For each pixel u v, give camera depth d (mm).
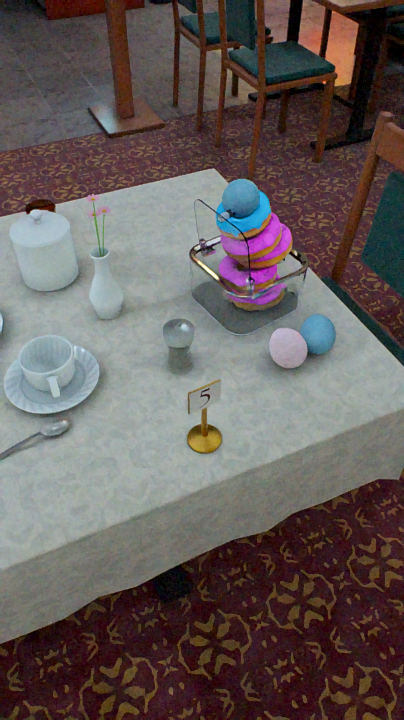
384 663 1311
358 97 2926
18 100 3517
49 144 3108
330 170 2896
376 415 863
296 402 881
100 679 1290
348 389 899
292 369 929
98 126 3259
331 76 2631
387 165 2929
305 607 1398
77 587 817
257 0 2272
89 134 3190
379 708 1248
